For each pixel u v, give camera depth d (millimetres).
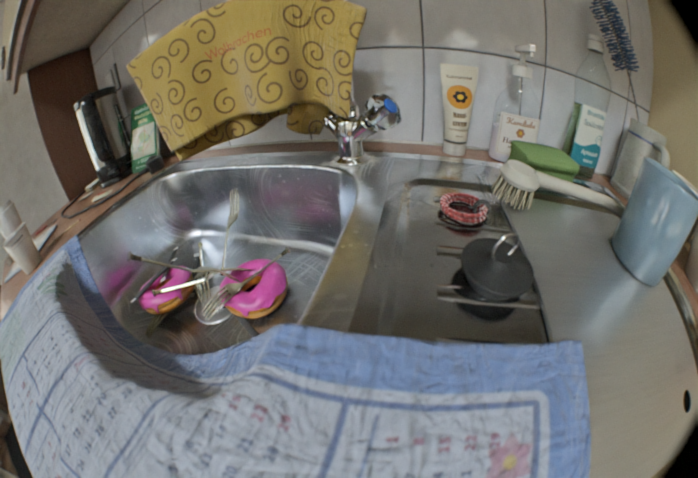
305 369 107
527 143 241
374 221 206
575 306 106
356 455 72
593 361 73
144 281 377
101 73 442
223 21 196
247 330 293
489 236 182
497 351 101
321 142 425
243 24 197
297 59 235
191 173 411
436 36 259
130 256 190
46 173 902
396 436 77
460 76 264
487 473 55
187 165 437
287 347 115
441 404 87
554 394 70
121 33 347
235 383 108
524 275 124
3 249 581
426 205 229
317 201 359
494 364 96
